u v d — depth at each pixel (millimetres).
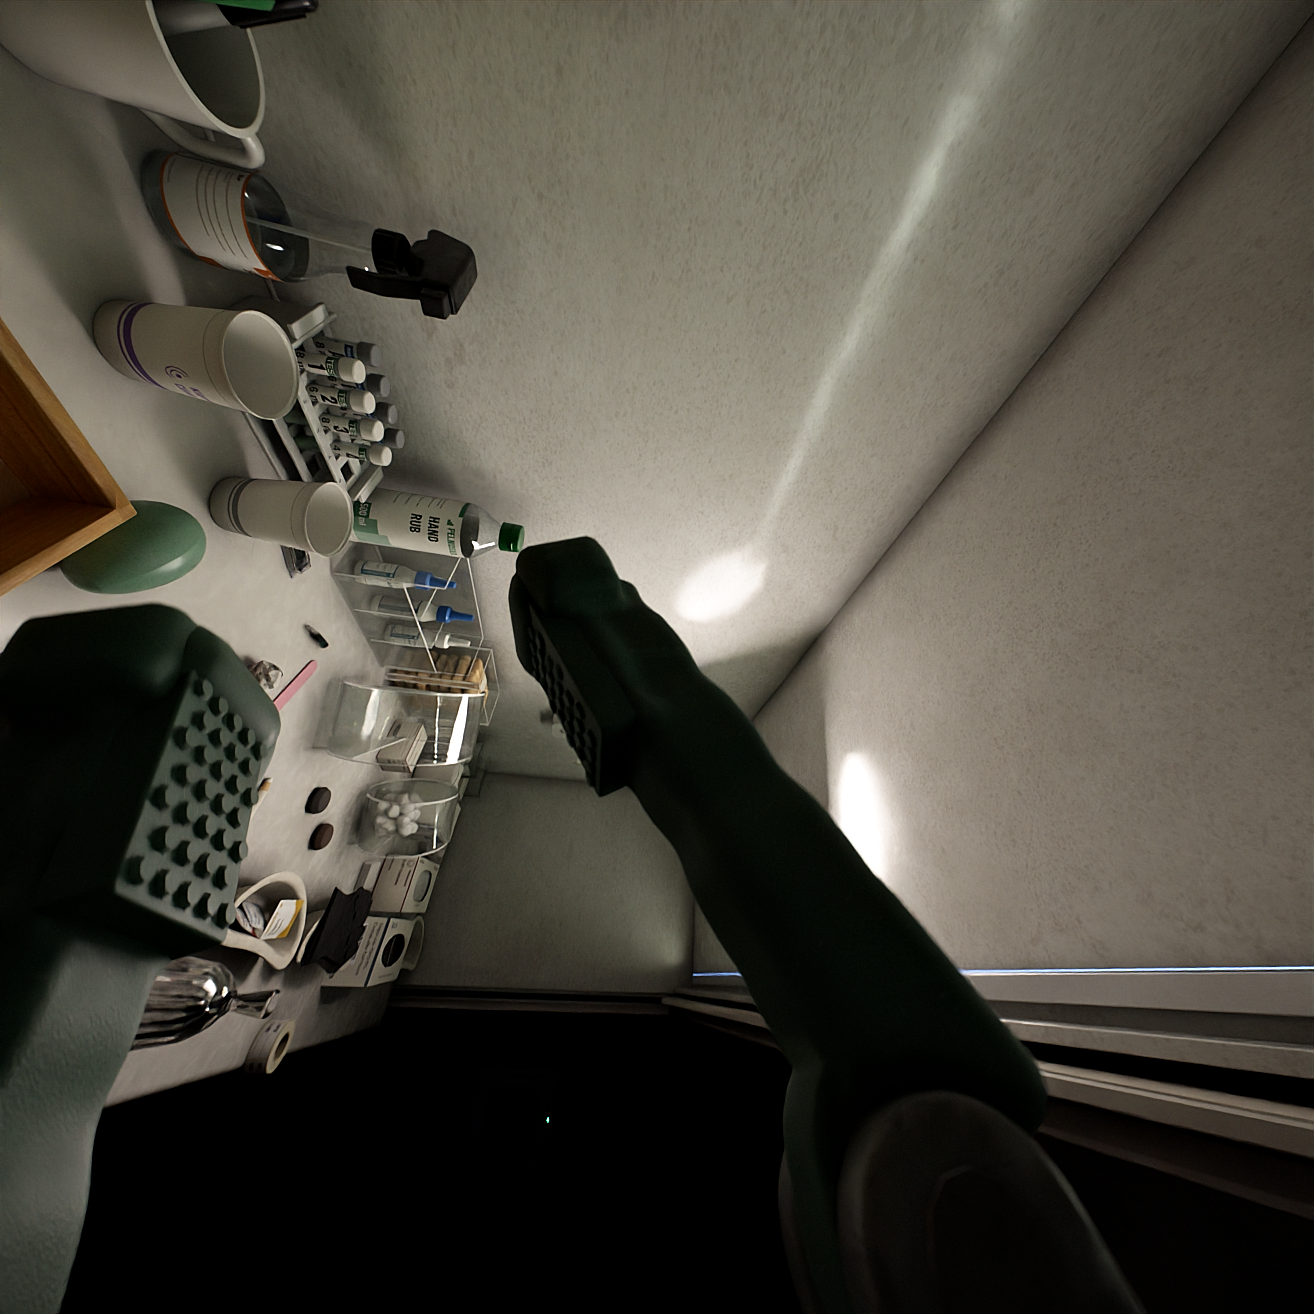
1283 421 279
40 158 267
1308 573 259
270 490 416
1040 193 368
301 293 439
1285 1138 182
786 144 351
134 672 56
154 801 52
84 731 55
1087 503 390
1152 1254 906
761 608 786
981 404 502
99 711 56
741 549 680
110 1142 1629
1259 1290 772
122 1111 1656
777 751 940
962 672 494
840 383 489
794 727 880
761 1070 2580
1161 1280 888
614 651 75
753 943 53
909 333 450
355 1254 2786
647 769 66
